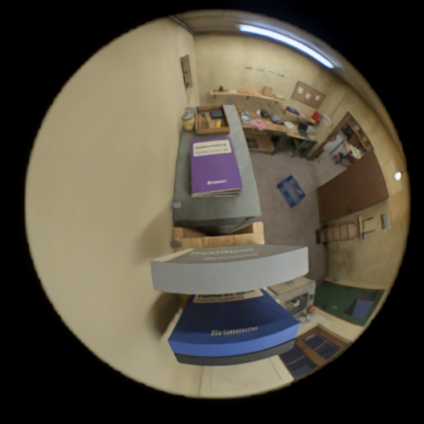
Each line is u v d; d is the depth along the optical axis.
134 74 0.124
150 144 0.313
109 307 0.089
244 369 0.229
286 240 2.185
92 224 0.115
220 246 0.478
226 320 0.207
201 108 0.699
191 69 0.762
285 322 0.146
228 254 0.249
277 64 0.877
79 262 0.071
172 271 0.166
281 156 2.765
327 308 0.783
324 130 1.768
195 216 0.512
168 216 0.469
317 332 0.467
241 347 0.115
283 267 0.166
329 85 0.768
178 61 0.360
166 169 0.462
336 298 0.859
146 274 0.247
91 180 0.115
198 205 0.526
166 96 0.364
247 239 0.485
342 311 0.475
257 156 2.737
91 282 0.079
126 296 0.147
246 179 0.561
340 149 3.141
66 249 0.053
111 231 0.160
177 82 0.456
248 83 1.436
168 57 0.232
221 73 1.249
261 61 0.903
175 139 0.567
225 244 0.480
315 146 2.283
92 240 0.109
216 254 0.262
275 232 2.237
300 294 1.097
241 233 0.758
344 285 1.026
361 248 0.983
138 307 0.166
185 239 0.485
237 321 0.198
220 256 0.229
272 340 0.115
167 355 0.136
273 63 0.881
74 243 0.071
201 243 0.482
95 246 0.113
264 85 1.426
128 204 0.222
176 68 0.374
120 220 0.190
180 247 0.476
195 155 0.537
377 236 0.602
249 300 0.300
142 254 0.252
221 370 0.244
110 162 0.157
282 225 2.274
